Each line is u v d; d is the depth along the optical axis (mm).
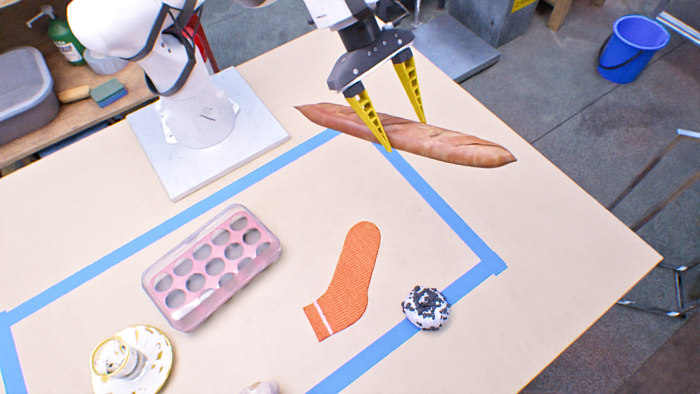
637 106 2250
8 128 1239
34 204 935
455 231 875
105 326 788
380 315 788
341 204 917
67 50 1395
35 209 928
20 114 1226
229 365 747
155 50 751
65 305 811
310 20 520
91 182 963
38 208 929
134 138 1029
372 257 846
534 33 2584
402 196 924
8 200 942
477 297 801
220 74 1115
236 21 2711
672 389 1517
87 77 1425
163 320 791
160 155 977
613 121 2198
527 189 926
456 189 930
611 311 1679
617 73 2294
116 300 814
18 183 966
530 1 2353
